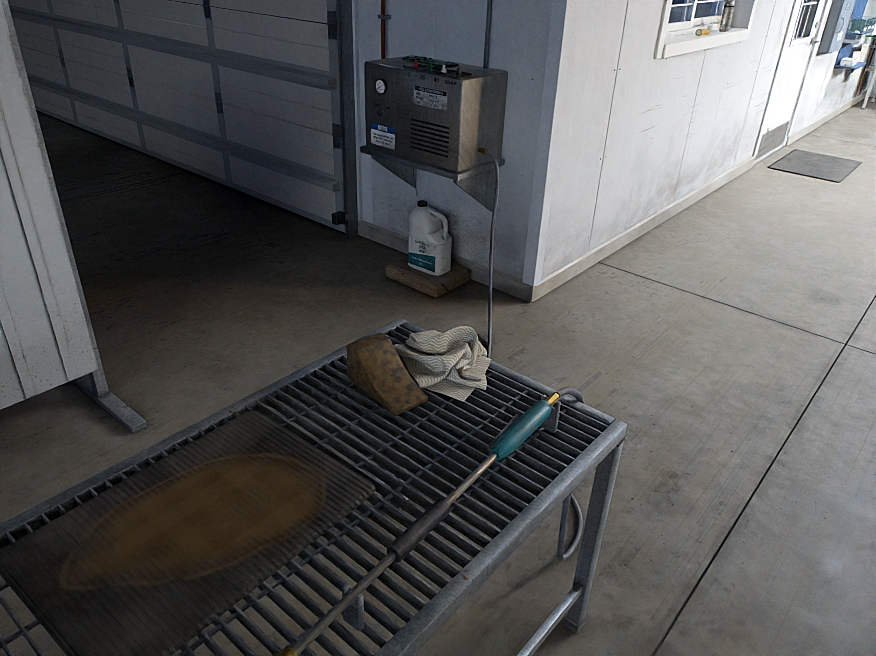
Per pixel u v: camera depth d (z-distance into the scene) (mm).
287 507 1261
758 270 4042
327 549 1192
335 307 3452
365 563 1182
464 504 1331
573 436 1521
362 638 1830
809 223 4780
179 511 1242
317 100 4005
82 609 1059
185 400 2726
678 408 2798
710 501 2332
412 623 1067
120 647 1005
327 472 1348
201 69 4669
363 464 1401
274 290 3592
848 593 2016
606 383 2939
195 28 4541
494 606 1933
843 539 2202
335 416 1529
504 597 1960
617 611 1933
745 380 2999
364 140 3984
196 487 1297
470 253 3758
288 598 1931
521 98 3186
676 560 2102
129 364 2936
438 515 1167
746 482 2422
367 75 3289
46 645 1779
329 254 4023
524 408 1591
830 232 4640
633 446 2575
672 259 4140
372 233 4210
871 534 2225
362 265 3905
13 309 2294
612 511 2274
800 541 2188
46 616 1047
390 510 1292
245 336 3174
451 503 1207
